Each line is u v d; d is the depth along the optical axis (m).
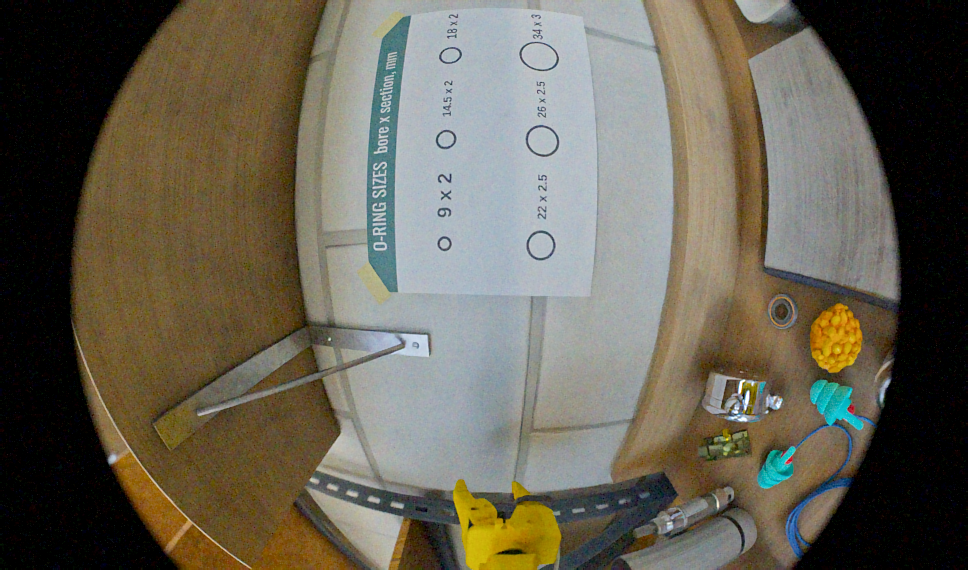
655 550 0.097
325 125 0.179
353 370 0.240
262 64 0.103
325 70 0.164
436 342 0.226
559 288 0.206
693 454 0.190
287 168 0.177
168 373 0.064
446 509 0.248
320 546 0.313
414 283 0.210
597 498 0.249
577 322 0.215
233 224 0.125
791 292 0.102
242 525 0.076
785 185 0.082
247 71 0.092
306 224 0.203
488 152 0.182
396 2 0.142
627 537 0.347
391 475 0.284
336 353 0.239
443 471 0.273
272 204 0.166
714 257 0.167
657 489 0.235
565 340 0.220
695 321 0.182
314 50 0.155
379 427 0.259
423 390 0.240
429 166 0.186
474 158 0.184
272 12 0.080
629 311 0.211
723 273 0.169
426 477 0.279
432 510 0.244
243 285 0.140
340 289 0.218
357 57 0.161
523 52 0.157
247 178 0.131
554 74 0.162
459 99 0.171
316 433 0.214
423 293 0.215
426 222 0.197
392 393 0.243
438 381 0.236
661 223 0.190
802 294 0.091
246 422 0.124
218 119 0.086
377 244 0.203
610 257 0.200
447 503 0.258
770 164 0.092
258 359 0.149
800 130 0.055
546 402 0.237
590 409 0.239
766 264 0.111
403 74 0.165
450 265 0.205
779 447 0.083
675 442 0.220
